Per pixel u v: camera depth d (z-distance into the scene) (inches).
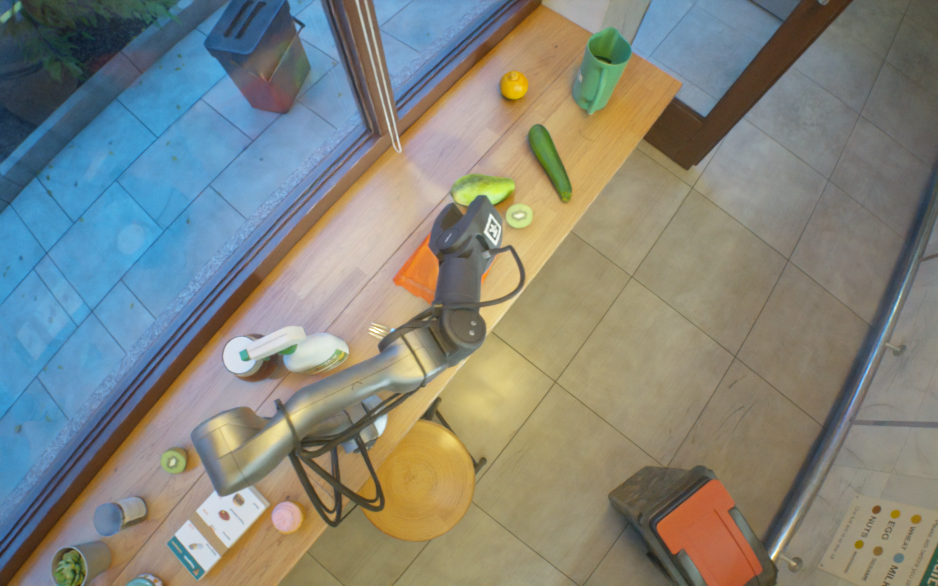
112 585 29.77
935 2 91.34
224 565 30.49
